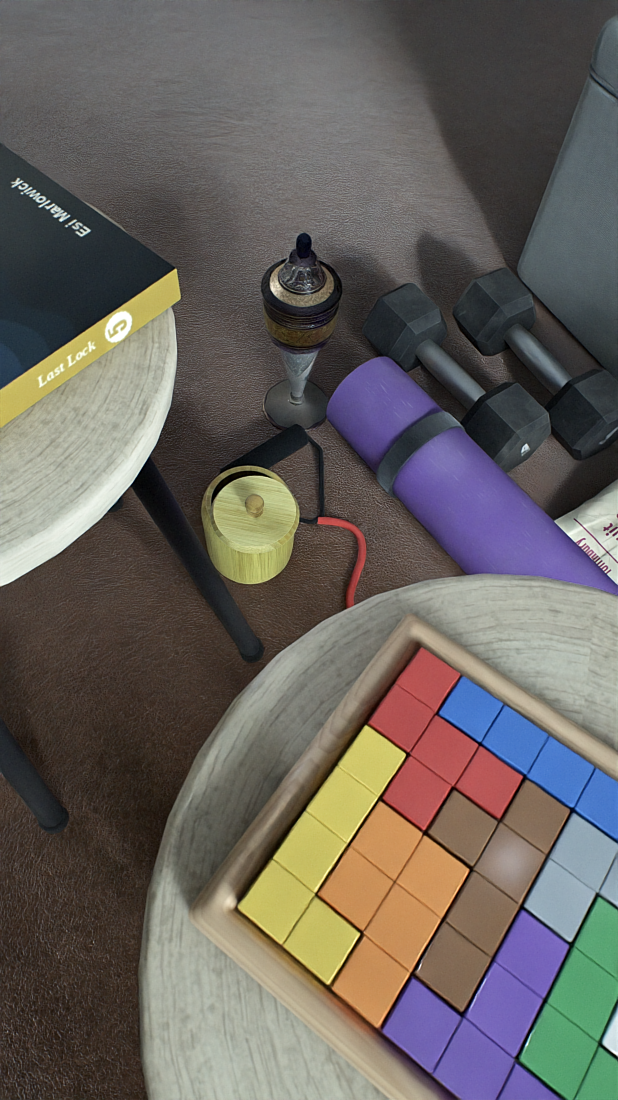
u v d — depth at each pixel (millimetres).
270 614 807
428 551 852
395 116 1247
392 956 242
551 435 941
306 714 295
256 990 250
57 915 661
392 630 314
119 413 362
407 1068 232
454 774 270
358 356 990
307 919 245
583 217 902
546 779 270
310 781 271
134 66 1283
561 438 900
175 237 1084
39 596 805
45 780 715
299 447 897
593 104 820
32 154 1158
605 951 245
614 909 251
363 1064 231
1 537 327
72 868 680
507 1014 235
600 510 853
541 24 1405
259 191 1140
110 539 842
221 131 1206
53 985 636
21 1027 620
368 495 885
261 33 1349
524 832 261
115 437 355
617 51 765
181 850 269
